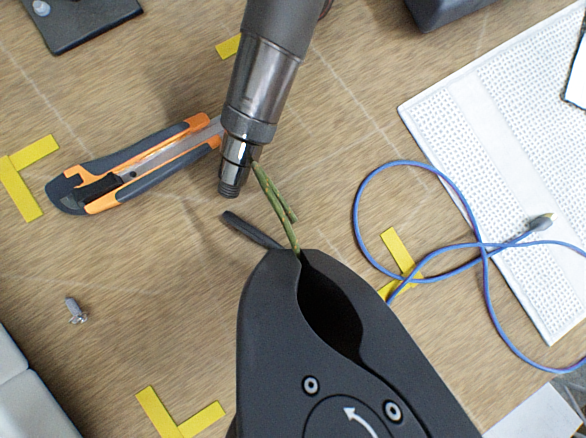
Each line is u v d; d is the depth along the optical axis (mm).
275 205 128
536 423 354
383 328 81
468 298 215
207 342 194
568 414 359
